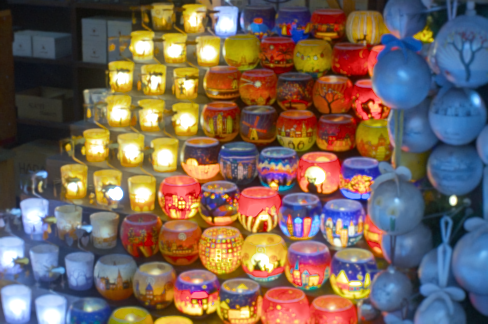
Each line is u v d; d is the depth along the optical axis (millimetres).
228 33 3417
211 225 2829
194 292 2588
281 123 2939
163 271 2741
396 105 1805
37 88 5528
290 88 3035
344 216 2628
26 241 2967
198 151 2942
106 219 2927
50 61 5192
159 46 3502
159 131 3178
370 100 2924
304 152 2935
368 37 3162
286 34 3286
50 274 2679
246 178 2903
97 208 2977
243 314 2533
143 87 3151
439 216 2065
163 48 3496
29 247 2967
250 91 3096
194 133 3133
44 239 2860
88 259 2836
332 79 3069
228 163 2892
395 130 1914
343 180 2743
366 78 3127
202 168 2948
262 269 2623
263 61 3203
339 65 3080
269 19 3327
